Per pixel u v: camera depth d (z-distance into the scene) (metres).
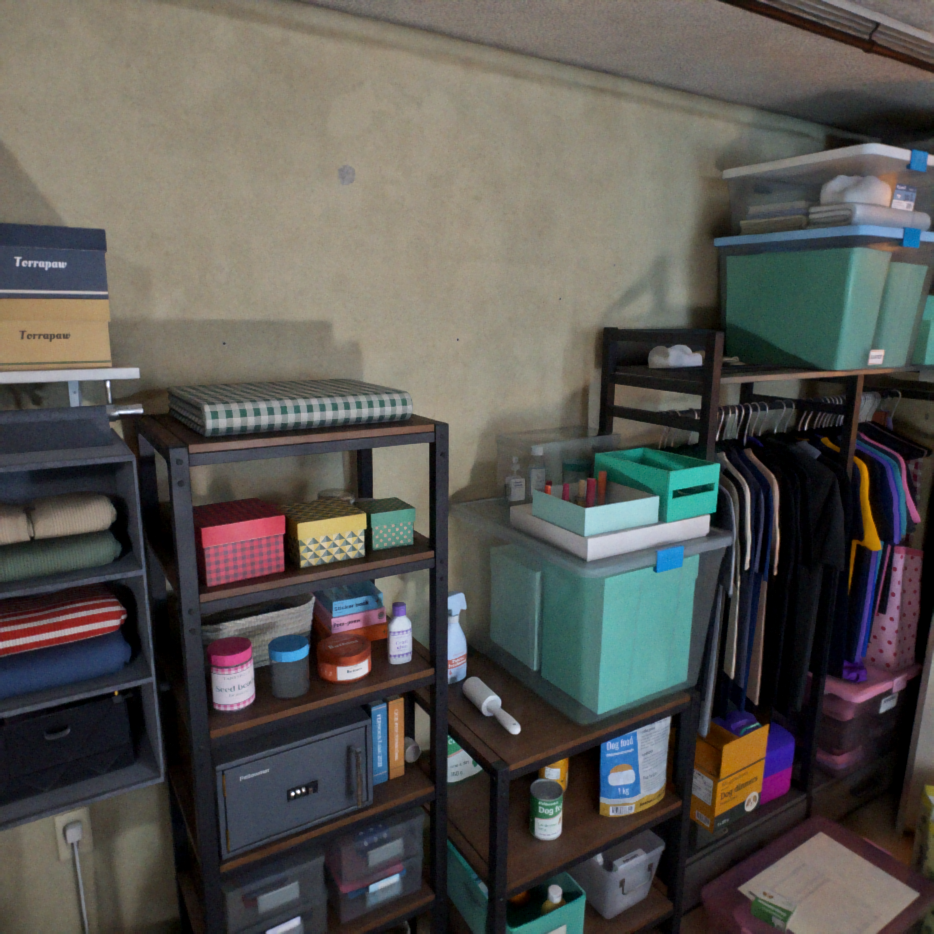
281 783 1.391
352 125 1.650
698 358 1.950
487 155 1.846
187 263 1.522
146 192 1.457
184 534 1.191
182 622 1.218
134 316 1.488
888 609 2.443
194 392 1.376
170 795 1.647
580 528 1.523
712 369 1.753
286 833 1.417
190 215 1.508
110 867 1.675
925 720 2.438
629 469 1.697
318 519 1.356
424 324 1.841
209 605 1.239
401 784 1.578
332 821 1.463
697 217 2.275
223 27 1.475
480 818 1.744
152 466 1.494
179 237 1.504
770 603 2.082
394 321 1.796
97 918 1.682
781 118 2.392
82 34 1.353
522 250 1.955
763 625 2.055
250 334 1.617
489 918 1.555
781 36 1.712
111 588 1.427
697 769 2.038
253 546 1.294
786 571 2.013
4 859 1.551
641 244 2.173
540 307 2.021
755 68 1.939
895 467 2.270
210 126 1.496
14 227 1.083
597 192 2.051
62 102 1.356
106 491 1.389
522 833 1.696
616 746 1.732
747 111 2.303
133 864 1.703
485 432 2.002
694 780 2.052
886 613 2.452
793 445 2.204
